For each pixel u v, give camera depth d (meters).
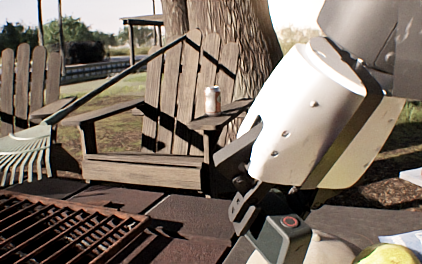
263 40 2.670
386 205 1.997
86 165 1.716
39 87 2.458
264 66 2.678
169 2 3.970
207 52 2.128
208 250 0.671
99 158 1.708
